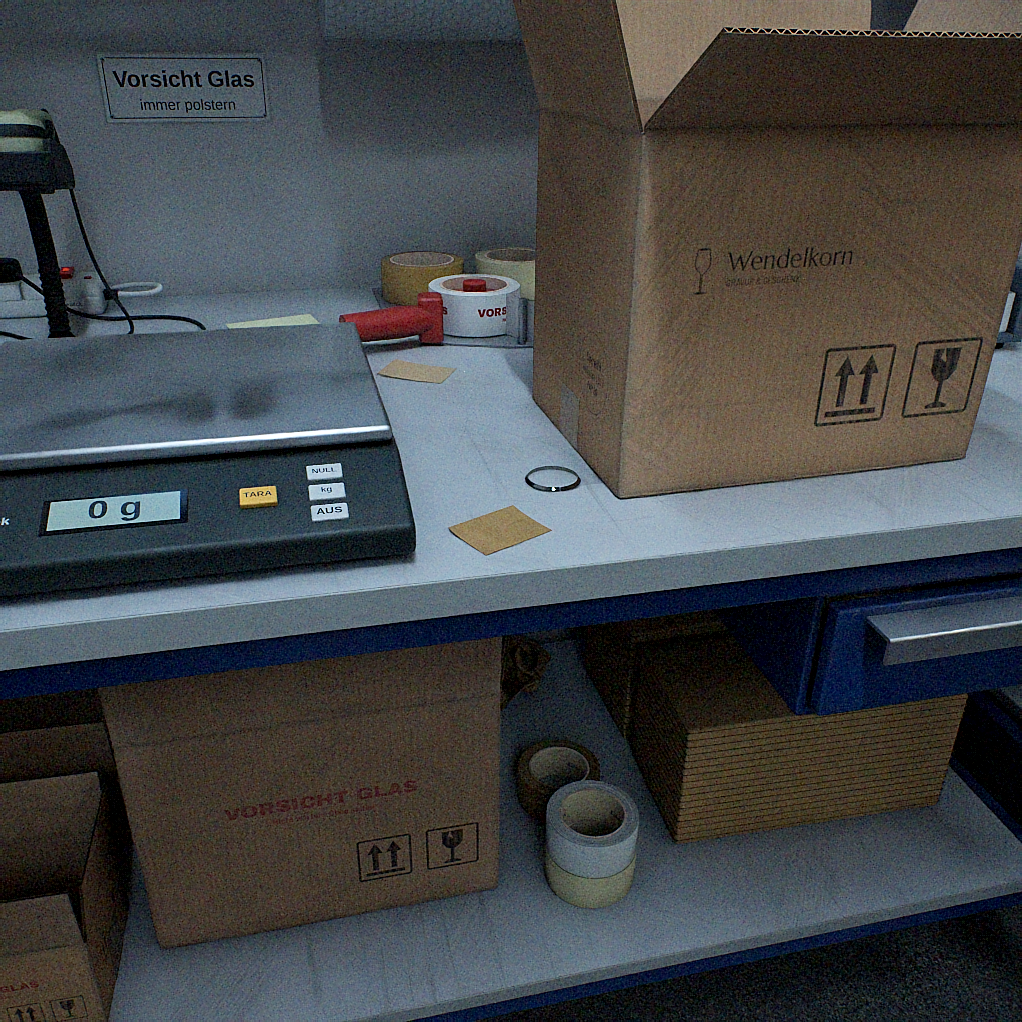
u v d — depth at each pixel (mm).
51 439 652
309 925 1124
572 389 808
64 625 577
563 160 767
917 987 1375
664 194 637
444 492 746
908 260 712
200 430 669
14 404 710
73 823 1074
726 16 833
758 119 621
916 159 676
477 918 1136
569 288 788
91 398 723
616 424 719
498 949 1098
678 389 708
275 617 609
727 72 551
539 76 774
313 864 1086
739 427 737
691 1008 1341
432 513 713
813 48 534
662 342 687
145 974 1064
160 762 974
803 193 664
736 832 1252
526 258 1304
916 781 1278
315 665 957
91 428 670
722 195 649
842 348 730
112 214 1236
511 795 1317
